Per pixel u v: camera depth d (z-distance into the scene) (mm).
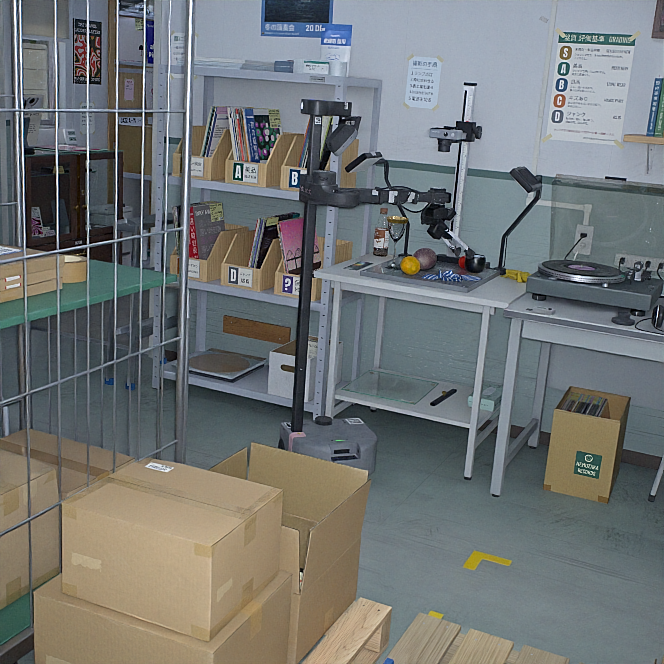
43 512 2134
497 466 3488
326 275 3701
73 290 2230
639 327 3167
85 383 4466
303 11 4156
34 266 2130
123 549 1857
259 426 4072
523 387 4080
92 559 1898
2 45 4931
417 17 3939
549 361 3942
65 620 1932
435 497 3486
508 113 3858
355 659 2443
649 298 3280
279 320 4552
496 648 2378
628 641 2640
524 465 3848
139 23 6744
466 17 3850
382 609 2493
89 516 1875
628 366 3802
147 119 7039
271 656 2061
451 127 3680
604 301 3350
